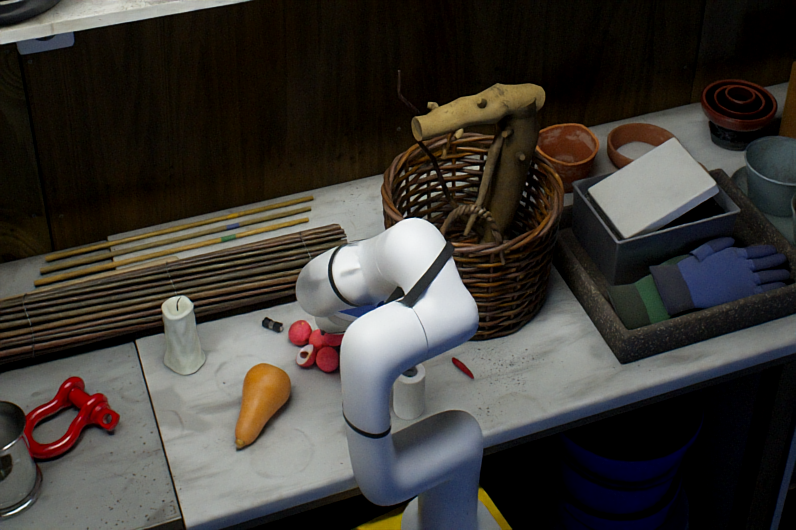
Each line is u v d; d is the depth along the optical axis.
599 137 2.444
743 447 2.379
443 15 2.209
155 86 2.068
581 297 2.059
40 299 1.930
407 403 1.849
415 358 1.545
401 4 2.165
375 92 2.239
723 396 2.416
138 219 2.189
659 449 2.457
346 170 2.304
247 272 1.996
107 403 1.846
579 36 2.347
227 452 1.812
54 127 2.037
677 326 1.967
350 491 1.842
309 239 2.049
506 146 1.969
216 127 2.152
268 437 1.836
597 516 2.339
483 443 1.858
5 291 2.074
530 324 2.033
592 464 2.238
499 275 1.917
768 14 2.498
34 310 1.912
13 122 2.006
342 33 2.150
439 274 1.578
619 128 2.409
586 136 2.324
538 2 2.272
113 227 2.178
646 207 2.065
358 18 2.147
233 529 1.790
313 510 2.458
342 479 1.784
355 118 2.252
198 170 2.183
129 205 2.167
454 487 1.679
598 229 2.079
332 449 1.821
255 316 2.033
